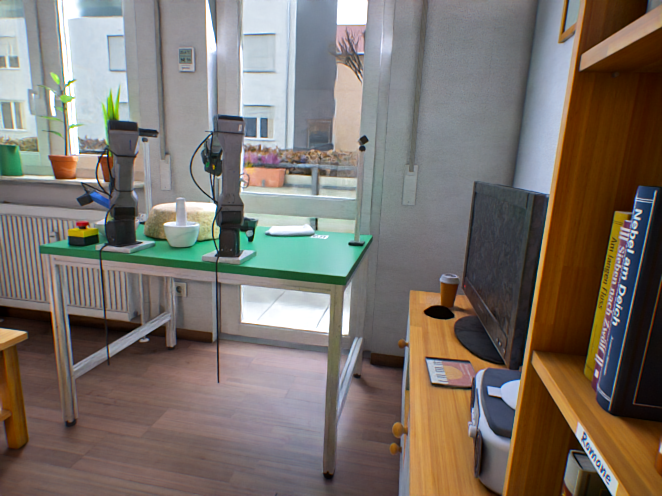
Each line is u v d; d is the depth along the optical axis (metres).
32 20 2.219
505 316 1.063
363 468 1.420
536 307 0.509
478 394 0.823
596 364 0.430
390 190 1.964
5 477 1.313
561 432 0.535
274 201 2.169
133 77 2.176
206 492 1.290
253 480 1.346
